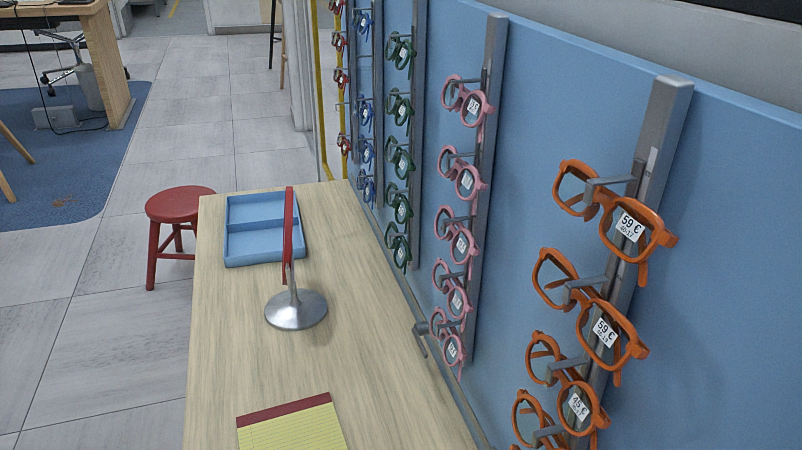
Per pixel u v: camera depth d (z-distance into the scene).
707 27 0.336
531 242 0.532
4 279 1.974
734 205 0.298
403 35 0.731
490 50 0.520
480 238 0.630
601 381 0.428
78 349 1.663
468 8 0.598
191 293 1.913
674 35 0.362
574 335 0.478
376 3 0.923
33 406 1.470
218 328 0.995
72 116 3.329
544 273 0.515
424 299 0.940
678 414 0.364
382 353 0.943
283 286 1.109
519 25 0.496
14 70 4.536
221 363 0.918
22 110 3.635
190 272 2.024
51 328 1.745
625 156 0.379
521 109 0.514
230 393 0.861
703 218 0.320
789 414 0.283
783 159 0.266
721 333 0.319
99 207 2.459
